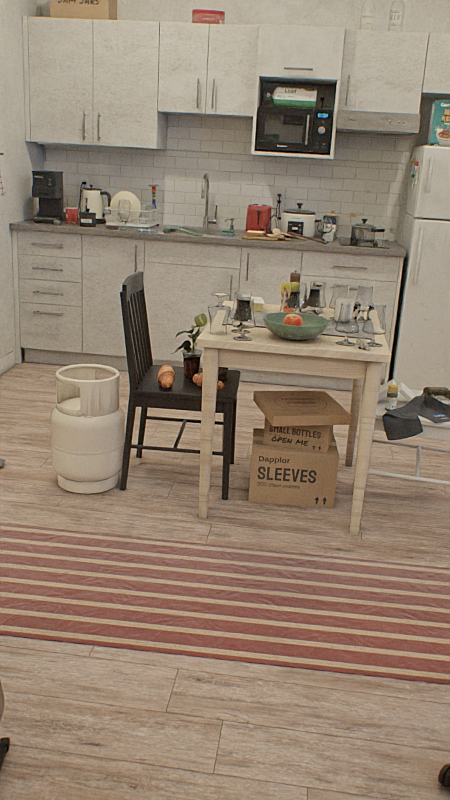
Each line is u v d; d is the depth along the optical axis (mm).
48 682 2017
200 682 2051
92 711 1922
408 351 4552
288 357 2740
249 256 4538
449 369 4554
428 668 2156
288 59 4373
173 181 5036
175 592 2457
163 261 4614
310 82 4595
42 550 2665
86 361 4949
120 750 1803
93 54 4553
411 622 2369
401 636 2296
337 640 2258
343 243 4542
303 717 1944
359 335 2898
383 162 4841
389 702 2017
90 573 2538
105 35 4511
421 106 4712
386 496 3276
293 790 1717
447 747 1872
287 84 4772
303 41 4334
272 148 4556
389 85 4397
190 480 3322
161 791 1693
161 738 1847
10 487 3151
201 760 1787
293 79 4483
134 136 4669
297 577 2588
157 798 1674
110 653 2148
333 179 4903
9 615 2286
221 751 1817
